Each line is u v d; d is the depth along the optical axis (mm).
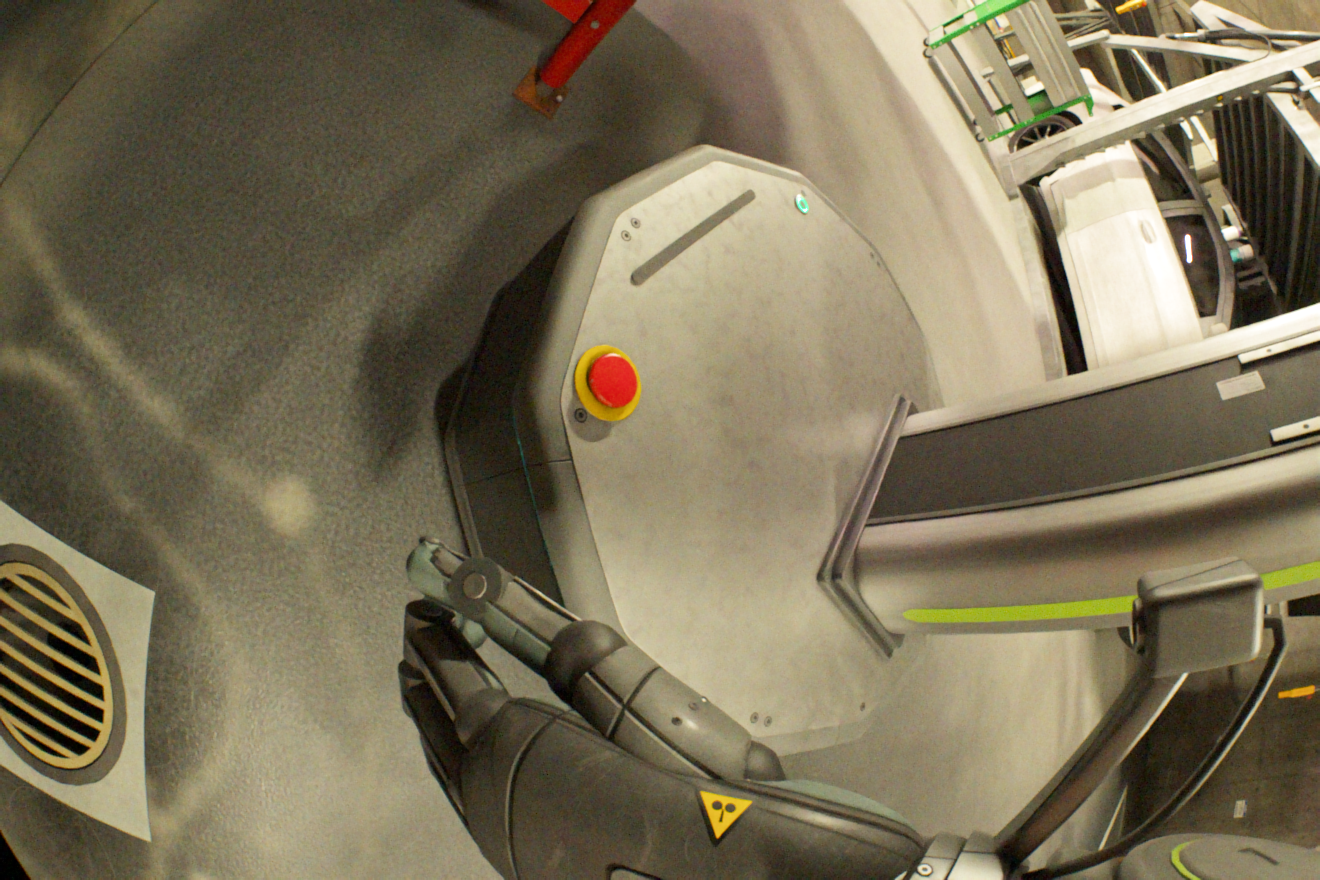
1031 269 2751
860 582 414
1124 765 3620
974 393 1534
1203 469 262
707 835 84
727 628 332
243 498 290
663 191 388
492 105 558
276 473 319
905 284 1327
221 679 226
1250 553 216
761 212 476
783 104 1102
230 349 302
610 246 338
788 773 647
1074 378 427
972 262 1890
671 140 794
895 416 556
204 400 277
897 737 861
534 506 282
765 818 88
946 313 1510
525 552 303
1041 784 1482
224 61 289
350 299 401
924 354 672
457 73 524
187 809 144
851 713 402
